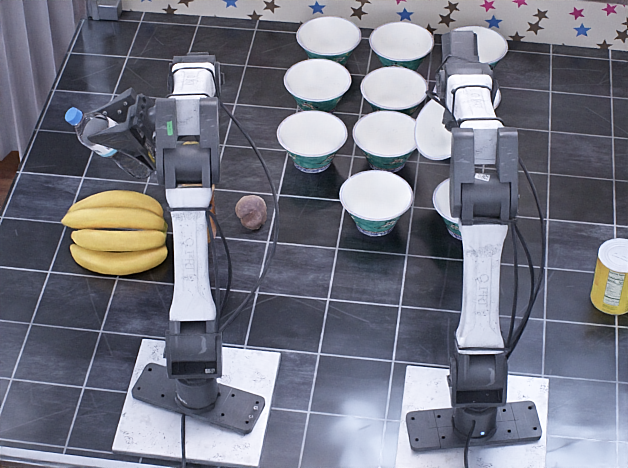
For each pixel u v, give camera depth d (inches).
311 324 92.17
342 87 106.43
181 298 83.28
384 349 90.66
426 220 98.80
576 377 88.92
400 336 91.42
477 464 83.73
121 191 95.76
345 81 106.10
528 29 112.14
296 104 107.56
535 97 108.10
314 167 101.50
